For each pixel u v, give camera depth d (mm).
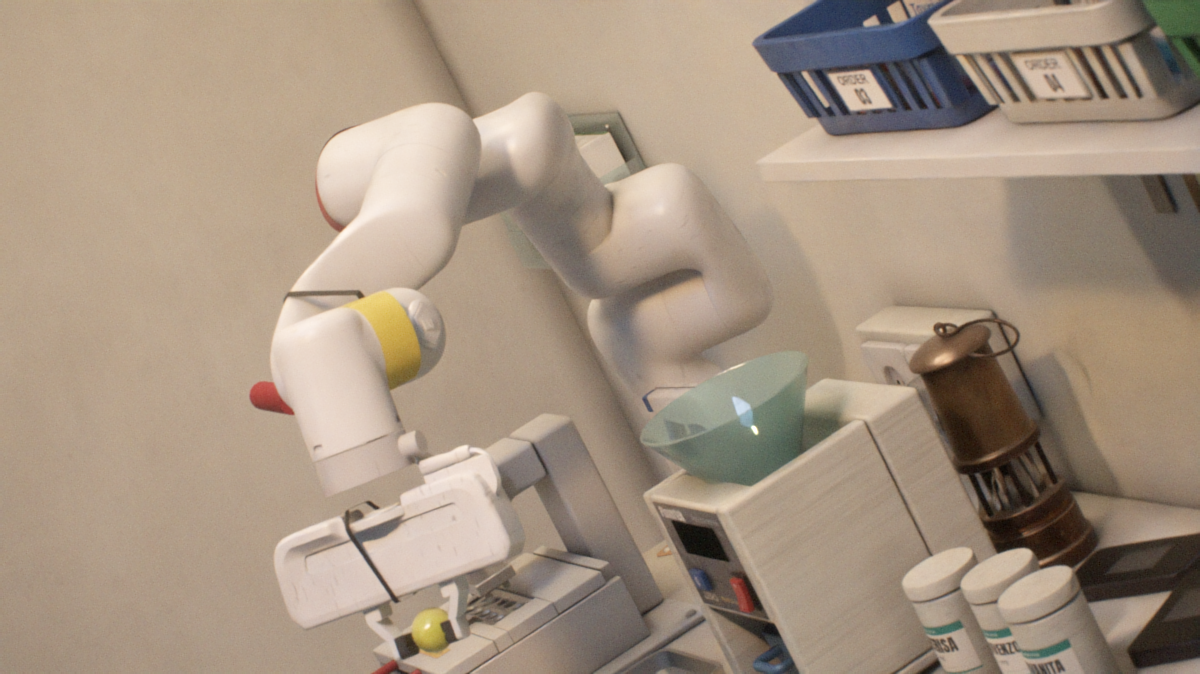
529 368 3935
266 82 3774
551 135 2951
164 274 3690
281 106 3782
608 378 3980
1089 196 2746
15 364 3589
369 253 2772
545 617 3174
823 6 2615
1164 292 2722
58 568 3599
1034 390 3020
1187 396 2780
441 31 3853
